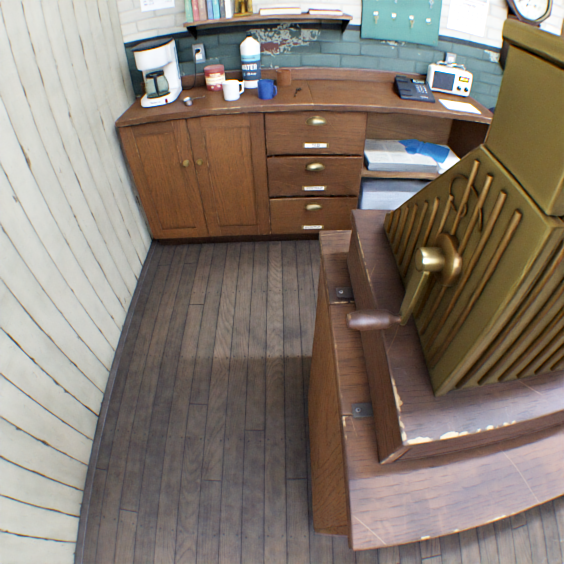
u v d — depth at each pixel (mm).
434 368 369
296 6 1437
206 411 1391
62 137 1122
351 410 494
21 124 867
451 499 378
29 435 861
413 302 372
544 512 909
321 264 796
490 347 288
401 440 336
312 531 1027
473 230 281
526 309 238
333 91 1567
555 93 147
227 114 1479
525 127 187
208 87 1641
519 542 850
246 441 1296
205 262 2024
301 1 1415
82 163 1294
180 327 1704
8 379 816
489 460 409
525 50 165
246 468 1215
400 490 400
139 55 1336
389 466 427
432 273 380
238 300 1816
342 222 1959
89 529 987
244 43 1471
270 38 1573
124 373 1517
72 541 908
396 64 1655
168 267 2007
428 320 387
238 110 1447
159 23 1470
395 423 361
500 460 405
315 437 1009
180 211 1902
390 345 420
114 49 1435
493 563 818
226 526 1047
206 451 1265
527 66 167
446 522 356
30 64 843
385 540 351
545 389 349
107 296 1544
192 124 1509
